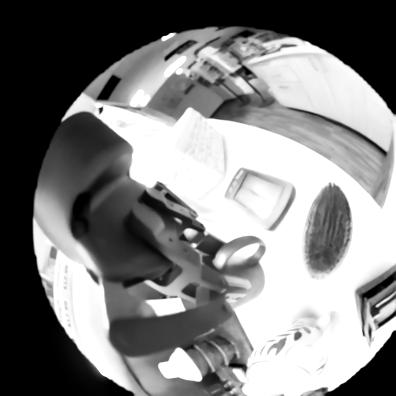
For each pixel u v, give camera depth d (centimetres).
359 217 8.2
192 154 19.2
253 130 23.3
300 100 68.6
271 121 126.6
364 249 7.2
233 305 10.7
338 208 8.5
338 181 10.5
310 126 85.4
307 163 13.9
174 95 190.6
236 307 11.4
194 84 181.2
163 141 101.8
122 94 75.7
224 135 32.2
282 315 12.3
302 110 89.3
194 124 21.5
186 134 18.5
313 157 13.2
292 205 15.1
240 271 12.7
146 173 41.5
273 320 12.8
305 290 11.4
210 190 30.1
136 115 62.9
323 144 76.5
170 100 199.4
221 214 24.5
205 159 22.4
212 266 10.9
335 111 44.9
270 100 129.7
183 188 28.1
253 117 155.6
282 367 5.6
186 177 23.7
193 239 11.1
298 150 15.1
